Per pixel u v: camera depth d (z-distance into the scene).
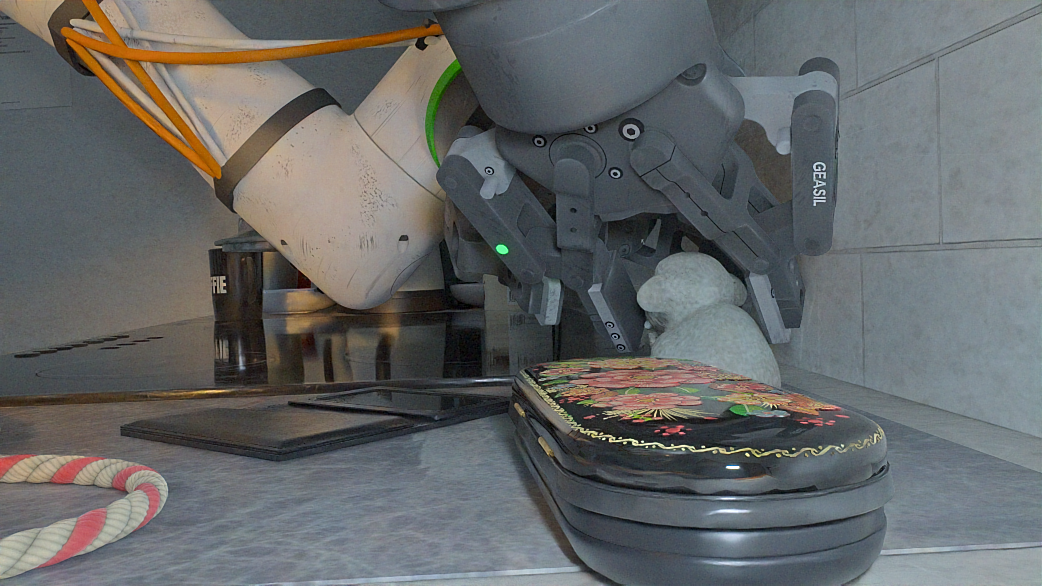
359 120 0.634
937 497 0.238
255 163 0.626
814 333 0.513
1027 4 0.314
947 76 0.366
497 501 0.250
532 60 0.257
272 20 1.890
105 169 1.877
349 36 1.900
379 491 0.266
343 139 0.637
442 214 0.643
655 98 0.287
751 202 0.328
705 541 0.163
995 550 0.200
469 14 0.255
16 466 0.290
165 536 0.227
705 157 0.297
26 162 1.867
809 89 0.277
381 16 1.903
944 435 0.328
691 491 0.163
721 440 0.166
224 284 1.338
